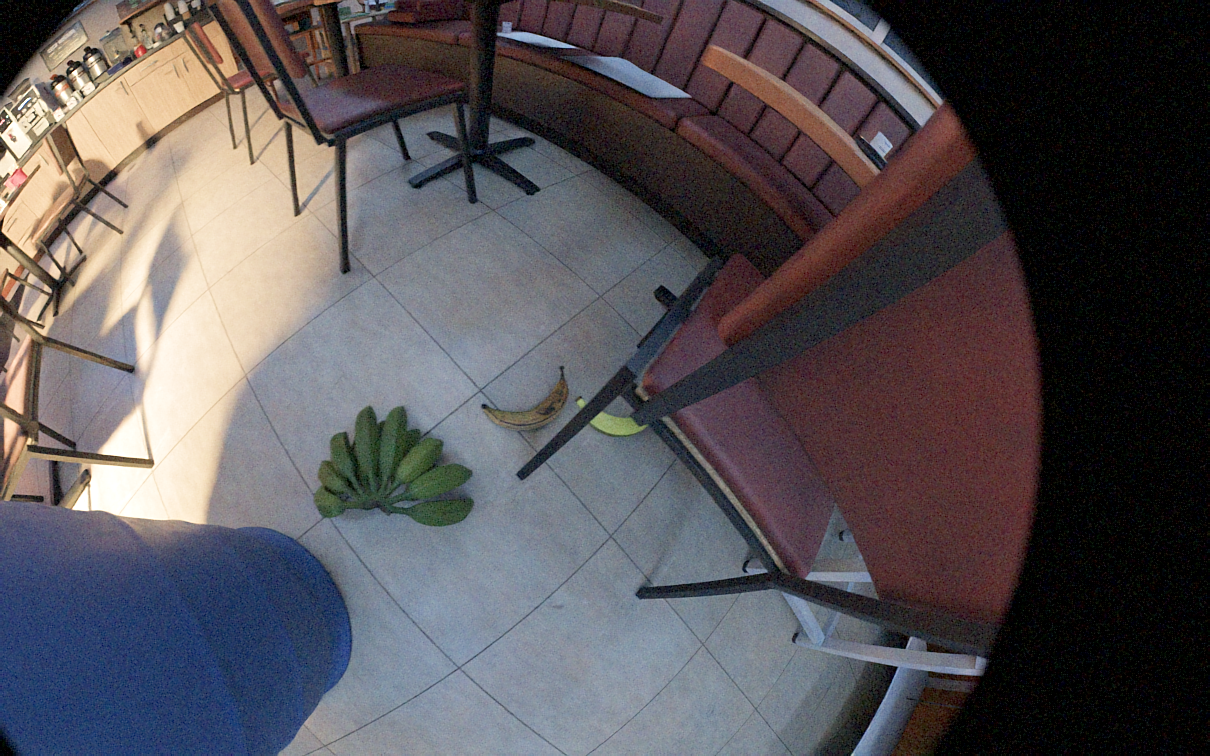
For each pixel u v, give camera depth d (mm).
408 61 1187
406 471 627
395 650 634
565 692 609
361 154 1117
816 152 501
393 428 656
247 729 210
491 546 714
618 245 986
